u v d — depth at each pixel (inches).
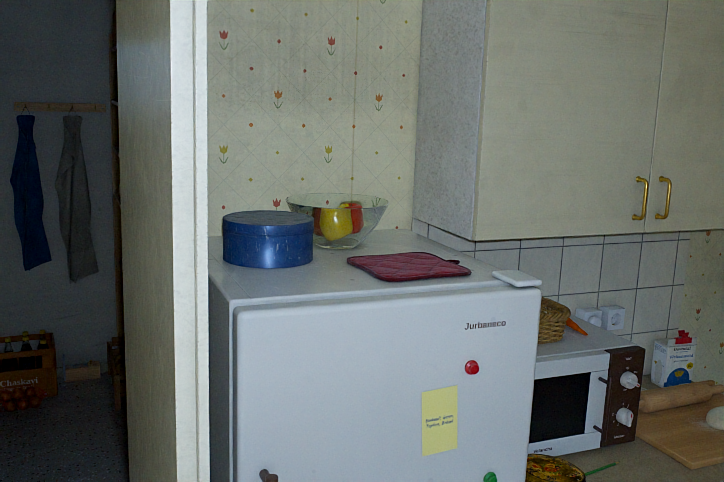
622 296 92.96
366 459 54.06
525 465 59.94
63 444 147.08
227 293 52.05
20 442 147.05
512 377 57.62
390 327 52.65
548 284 88.21
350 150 75.84
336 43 73.09
